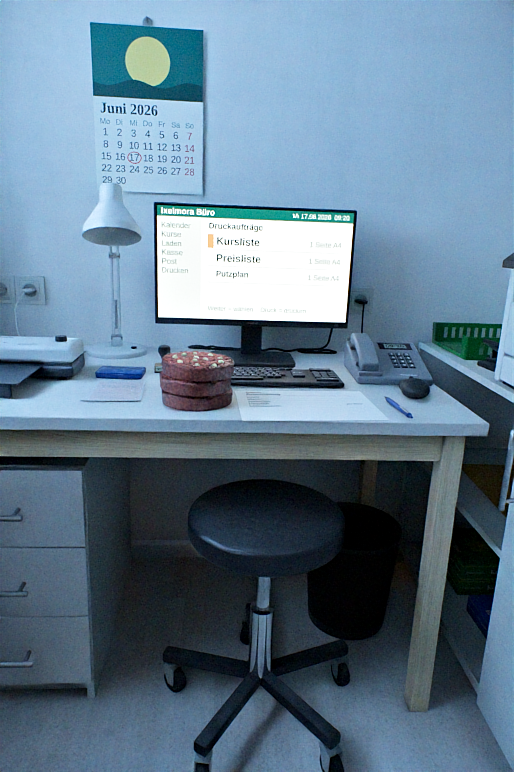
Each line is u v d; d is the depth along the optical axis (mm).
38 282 1648
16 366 1270
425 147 1624
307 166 1618
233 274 1503
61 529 1193
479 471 1646
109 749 1210
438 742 1258
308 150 1606
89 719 1280
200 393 1103
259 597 1242
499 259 1724
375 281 1719
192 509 1195
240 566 1052
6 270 1644
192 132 1566
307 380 1334
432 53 1559
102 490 1364
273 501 1227
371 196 1651
